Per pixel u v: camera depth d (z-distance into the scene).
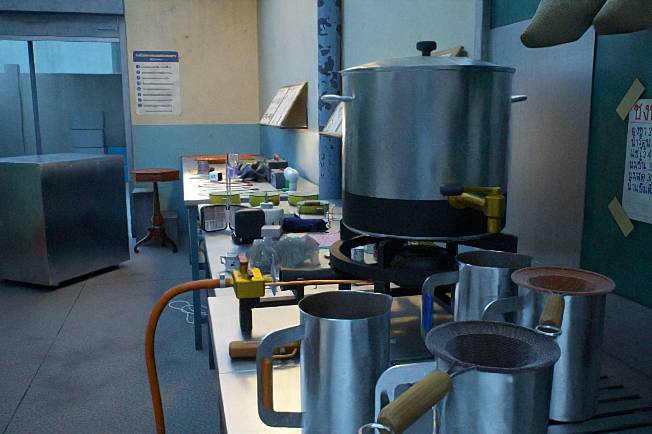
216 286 1.049
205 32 5.862
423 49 1.066
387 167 0.986
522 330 0.601
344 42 2.891
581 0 0.824
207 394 2.658
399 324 1.094
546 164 1.095
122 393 2.671
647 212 0.864
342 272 1.095
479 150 0.976
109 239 4.623
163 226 5.366
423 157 0.963
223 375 0.886
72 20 5.487
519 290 0.764
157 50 5.784
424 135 0.957
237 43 5.950
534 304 0.735
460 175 0.970
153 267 4.818
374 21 2.442
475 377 0.521
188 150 6.006
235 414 0.772
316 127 3.568
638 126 0.873
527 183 1.158
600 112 0.953
